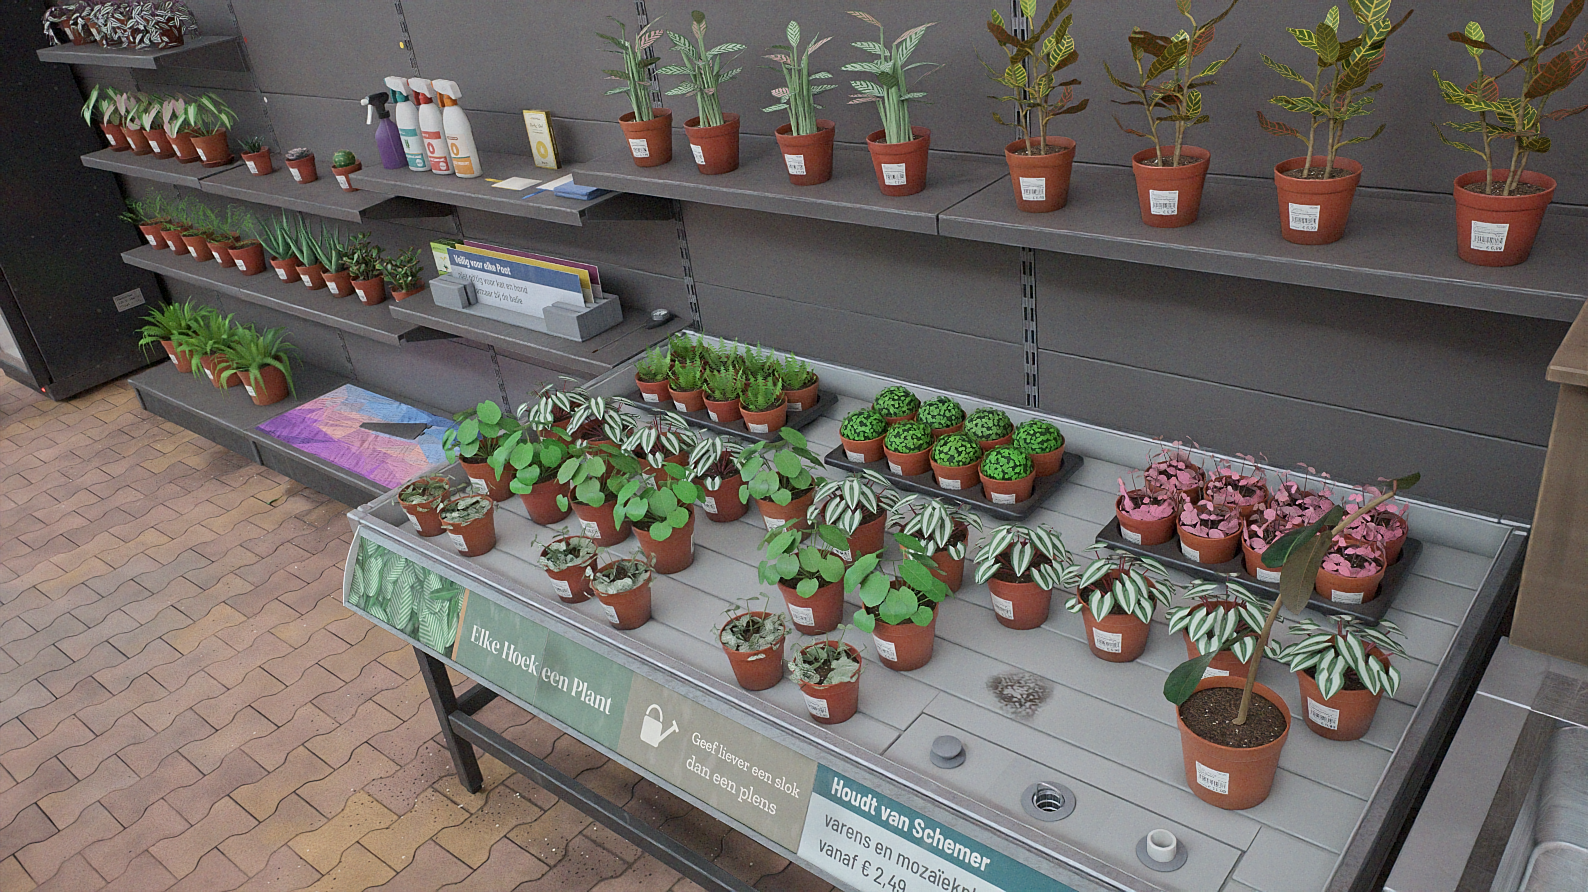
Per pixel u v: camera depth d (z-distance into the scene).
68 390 5.227
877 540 2.101
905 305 2.652
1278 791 1.567
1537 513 1.446
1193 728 1.538
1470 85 1.623
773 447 2.225
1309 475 2.092
